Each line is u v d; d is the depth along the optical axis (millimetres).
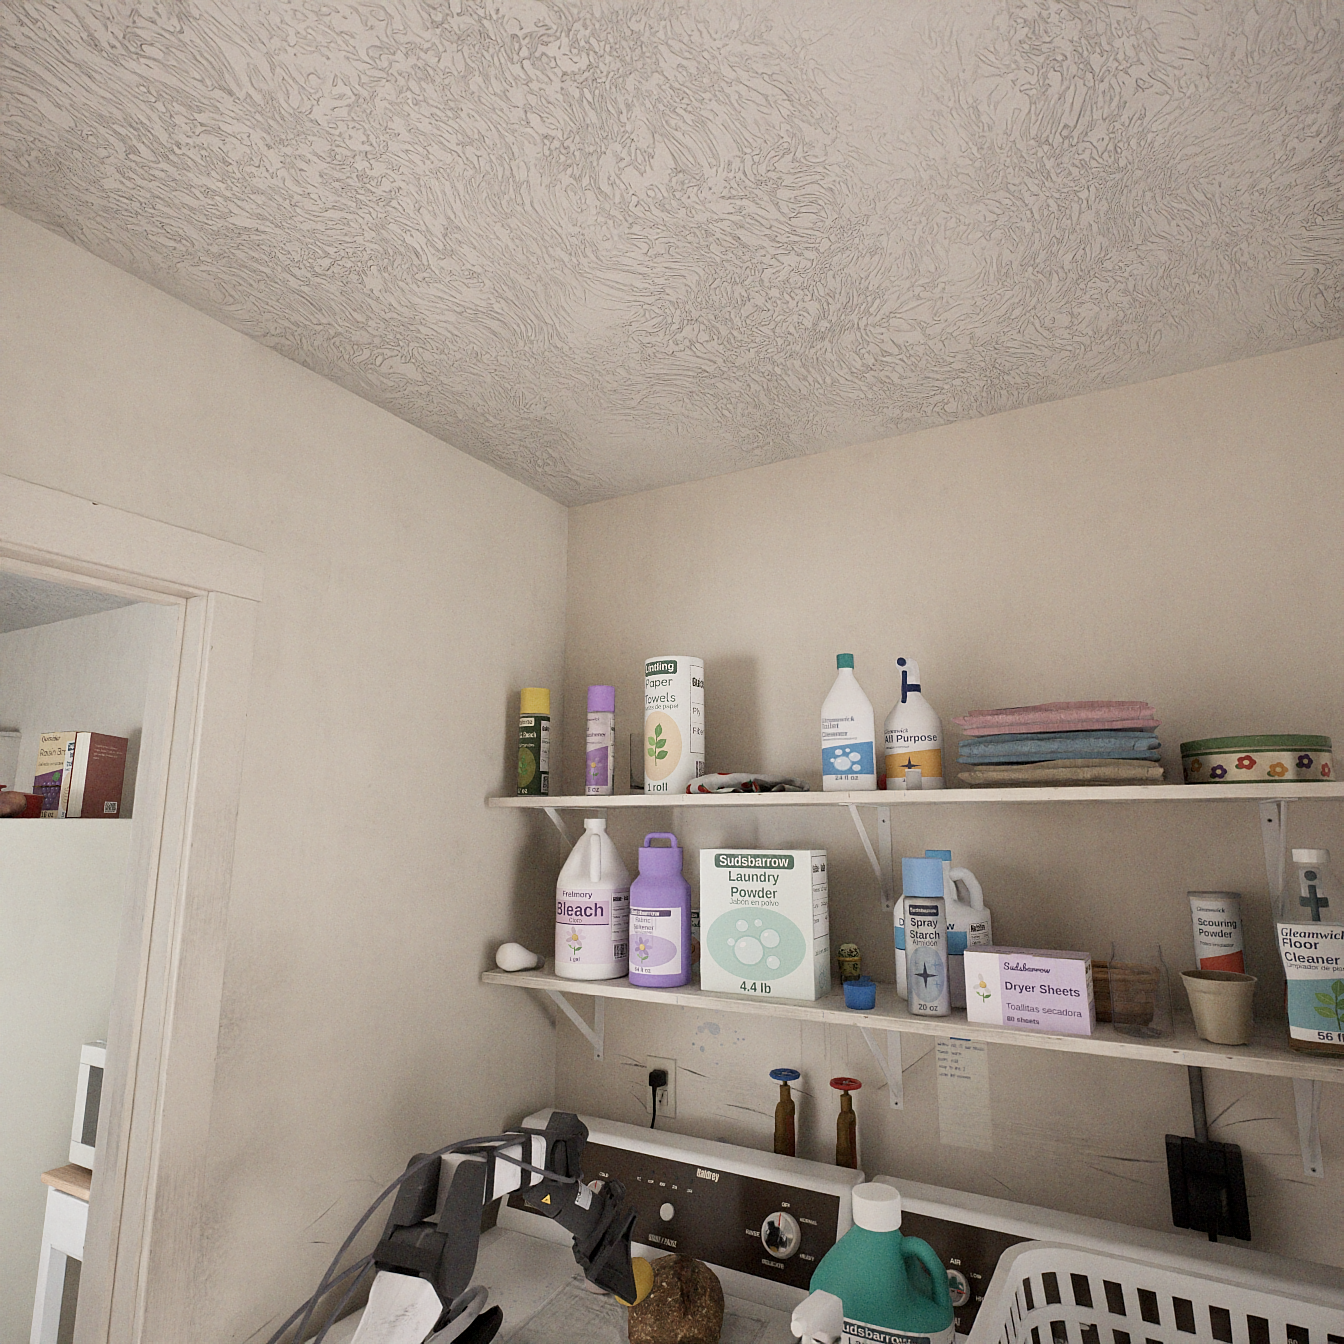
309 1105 1368
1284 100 939
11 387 1088
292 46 872
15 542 1064
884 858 1627
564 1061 1907
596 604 2066
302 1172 1347
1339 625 1341
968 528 1652
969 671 1608
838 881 1667
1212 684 1412
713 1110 1719
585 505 2132
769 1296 1348
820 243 1170
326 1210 1378
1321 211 1110
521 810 1893
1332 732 1324
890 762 1480
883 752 1664
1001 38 864
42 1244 1954
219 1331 1212
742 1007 1432
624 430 1729
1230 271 1231
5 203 1093
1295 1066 1065
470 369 1495
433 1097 1597
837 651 1744
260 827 1337
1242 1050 1121
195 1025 1204
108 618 3172
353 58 886
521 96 933
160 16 839
